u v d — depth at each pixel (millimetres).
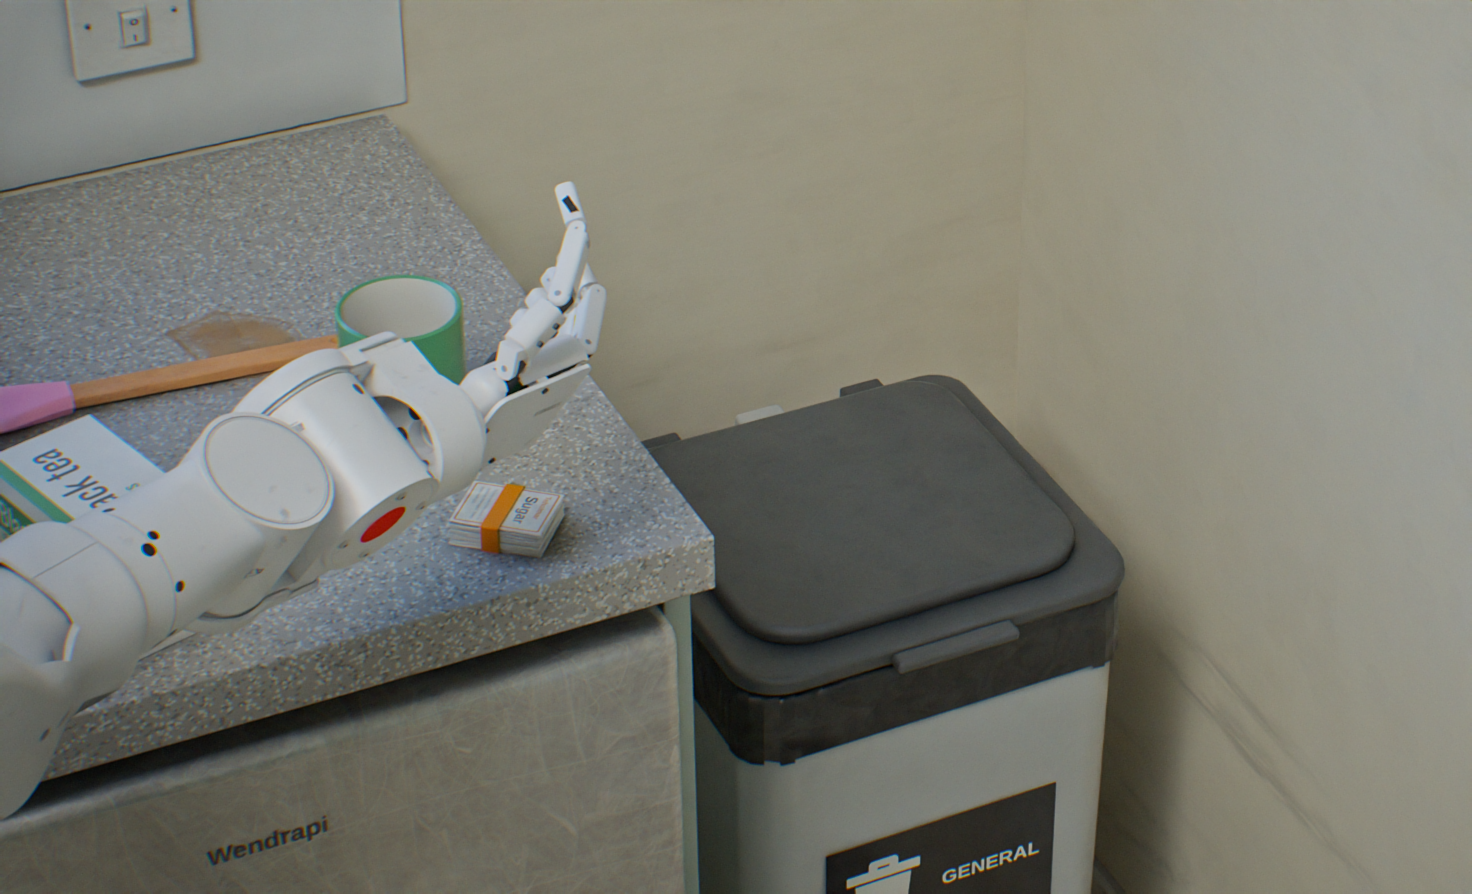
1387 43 2492
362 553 1996
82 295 2498
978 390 3158
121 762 2176
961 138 3016
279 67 2675
